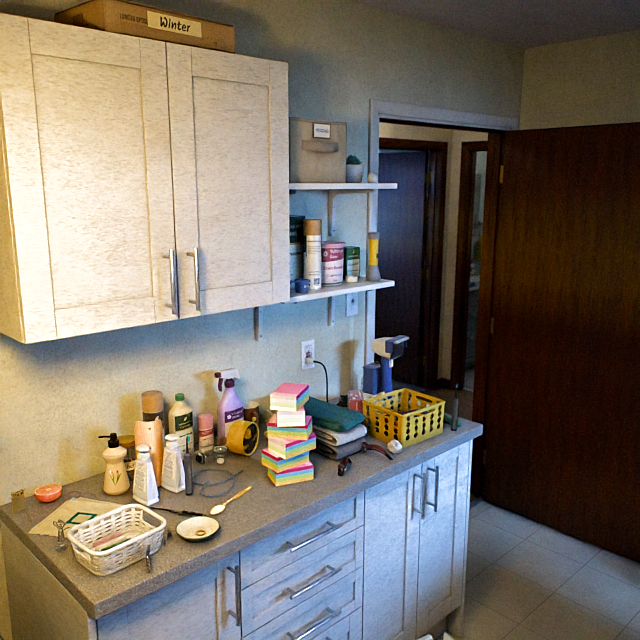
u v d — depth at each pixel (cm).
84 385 191.1
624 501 308.7
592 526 322.3
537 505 342.9
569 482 327.7
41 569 158.5
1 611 184.7
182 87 163.7
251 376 235.2
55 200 147.0
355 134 252.9
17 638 182.6
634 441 301.0
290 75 226.2
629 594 286.8
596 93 304.6
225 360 225.8
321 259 222.6
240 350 229.8
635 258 288.7
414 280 556.6
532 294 327.1
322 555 192.0
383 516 211.6
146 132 158.9
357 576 205.5
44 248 146.2
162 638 156.5
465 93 298.1
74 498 181.3
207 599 164.5
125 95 154.6
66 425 189.2
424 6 248.0
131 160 158.1
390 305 580.5
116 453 181.1
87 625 141.0
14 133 138.2
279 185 190.4
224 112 174.4
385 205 567.7
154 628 154.4
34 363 179.9
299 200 238.1
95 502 178.9
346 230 257.8
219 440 213.2
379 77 257.2
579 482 323.8
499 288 340.2
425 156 529.7
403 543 222.1
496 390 350.6
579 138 298.9
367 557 207.6
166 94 161.0
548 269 318.9
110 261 158.4
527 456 342.9
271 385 242.8
